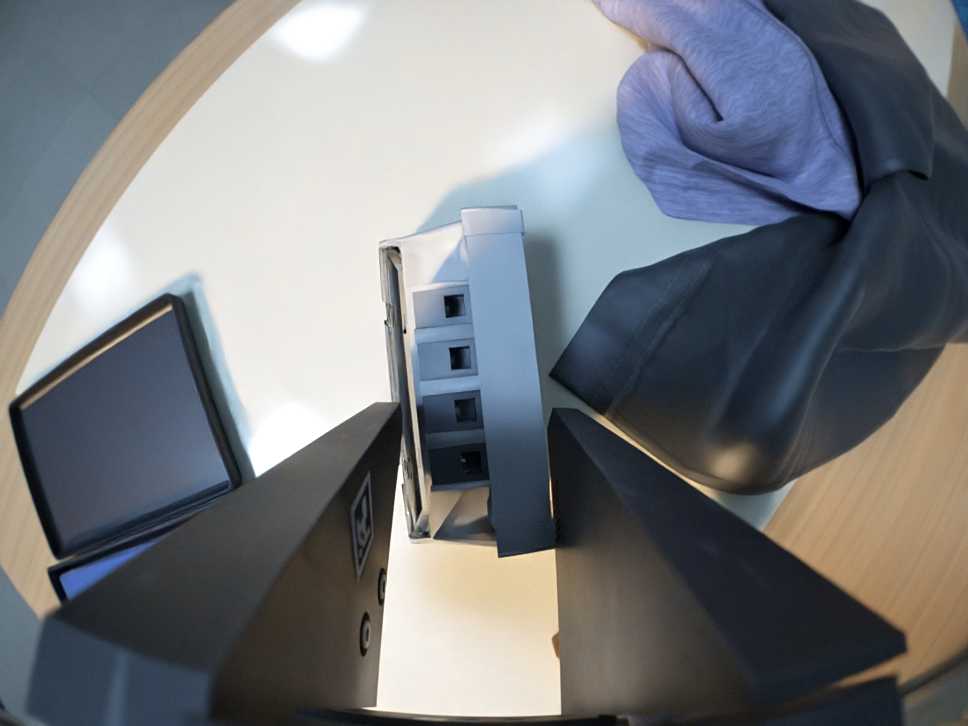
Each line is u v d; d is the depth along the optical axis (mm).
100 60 918
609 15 145
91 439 140
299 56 148
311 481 64
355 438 86
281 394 144
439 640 142
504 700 142
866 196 119
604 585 65
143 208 146
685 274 134
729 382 142
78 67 918
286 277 145
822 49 115
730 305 137
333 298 145
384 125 147
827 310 114
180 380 141
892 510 145
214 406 141
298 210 146
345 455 76
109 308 145
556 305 145
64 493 139
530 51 148
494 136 147
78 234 147
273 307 145
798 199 125
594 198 146
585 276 146
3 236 902
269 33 148
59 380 140
